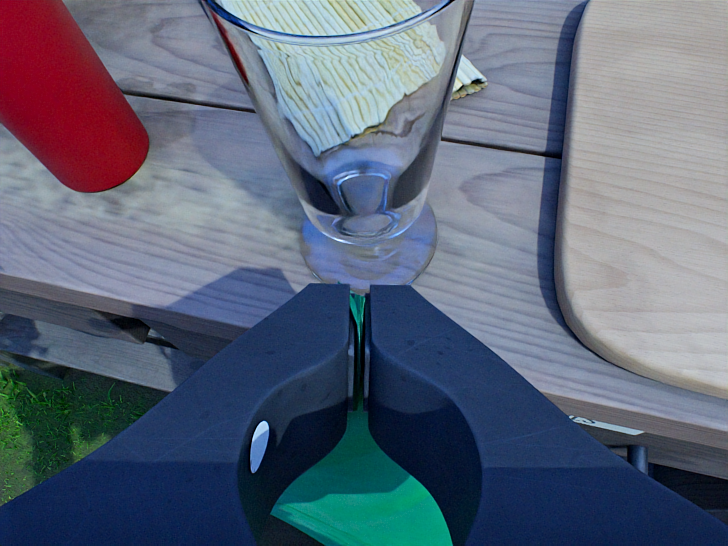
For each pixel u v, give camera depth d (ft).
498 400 0.242
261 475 0.251
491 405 0.239
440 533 0.642
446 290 0.815
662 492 0.196
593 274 0.751
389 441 0.297
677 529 0.182
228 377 0.253
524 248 0.837
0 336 3.050
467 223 0.864
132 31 1.123
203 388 0.245
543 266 0.822
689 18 0.959
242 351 0.272
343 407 0.303
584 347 0.762
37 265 0.881
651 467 2.528
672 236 0.769
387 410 0.288
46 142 0.799
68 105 0.762
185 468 0.202
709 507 2.008
